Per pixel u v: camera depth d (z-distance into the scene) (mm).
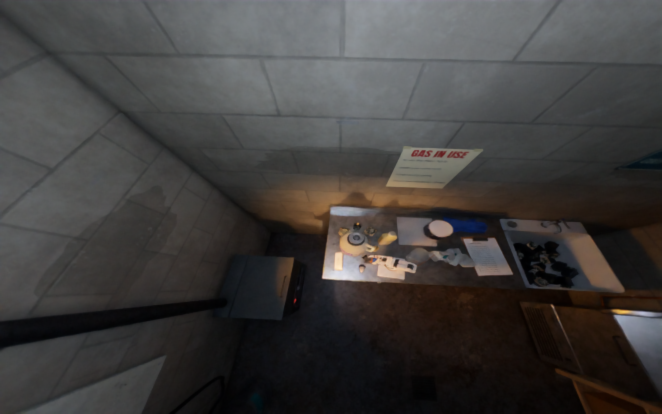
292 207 1542
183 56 529
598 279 1368
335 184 1154
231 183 1212
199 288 1201
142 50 520
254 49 504
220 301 1264
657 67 494
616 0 388
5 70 475
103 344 722
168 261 968
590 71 511
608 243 1715
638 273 1529
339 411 1535
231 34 476
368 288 2015
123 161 740
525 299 1958
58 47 524
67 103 583
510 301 1949
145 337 881
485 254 1327
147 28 473
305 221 1871
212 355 1384
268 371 1665
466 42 466
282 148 870
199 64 546
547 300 1953
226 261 1464
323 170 1019
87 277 661
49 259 571
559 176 960
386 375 1650
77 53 536
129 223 777
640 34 435
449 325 1841
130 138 758
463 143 782
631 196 1105
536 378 1638
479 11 413
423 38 463
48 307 577
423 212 1452
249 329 1826
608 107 604
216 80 588
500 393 1589
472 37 456
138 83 610
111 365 754
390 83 569
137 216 806
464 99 604
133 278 809
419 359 1706
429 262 1303
